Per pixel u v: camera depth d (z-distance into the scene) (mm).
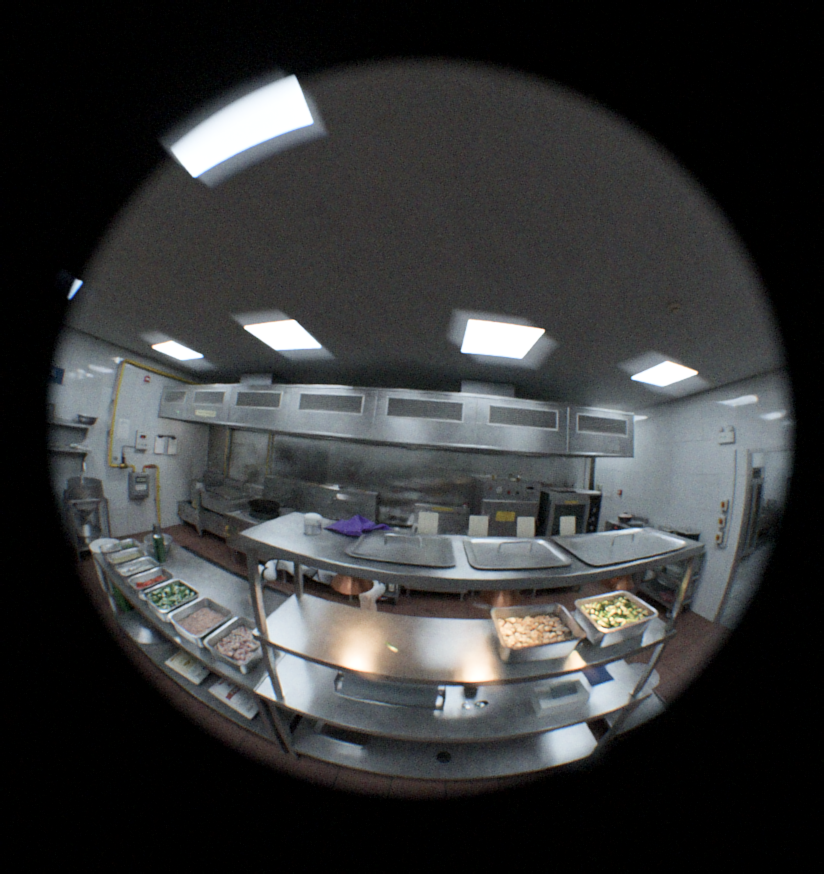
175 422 3129
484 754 546
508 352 2191
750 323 623
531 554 684
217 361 2814
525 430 2358
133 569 770
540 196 628
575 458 3548
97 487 1313
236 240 855
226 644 662
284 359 2812
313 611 789
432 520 948
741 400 1276
